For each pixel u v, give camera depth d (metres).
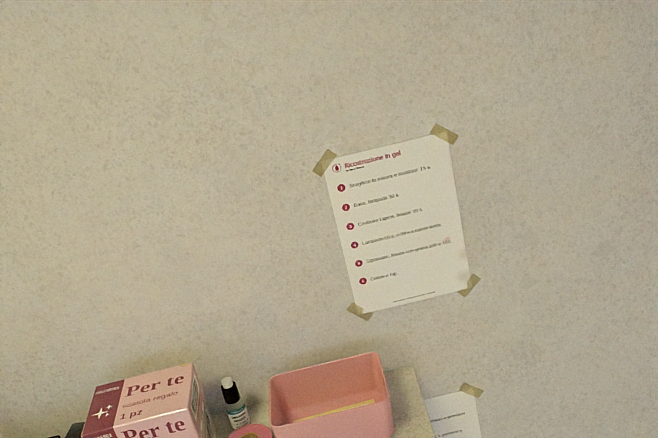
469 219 0.900
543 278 0.944
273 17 0.781
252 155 0.839
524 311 0.961
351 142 0.845
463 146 0.861
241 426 0.923
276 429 0.830
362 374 0.927
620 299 0.969
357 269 0.910
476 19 0.803
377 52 0.807
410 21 0.797
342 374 0.924
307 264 0.901
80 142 0.813
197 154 0.832
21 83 0.781
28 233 0.848
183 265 0.885
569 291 0.956
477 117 0.848
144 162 0.829
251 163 0.842
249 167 0.844
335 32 0.793
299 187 0.860
